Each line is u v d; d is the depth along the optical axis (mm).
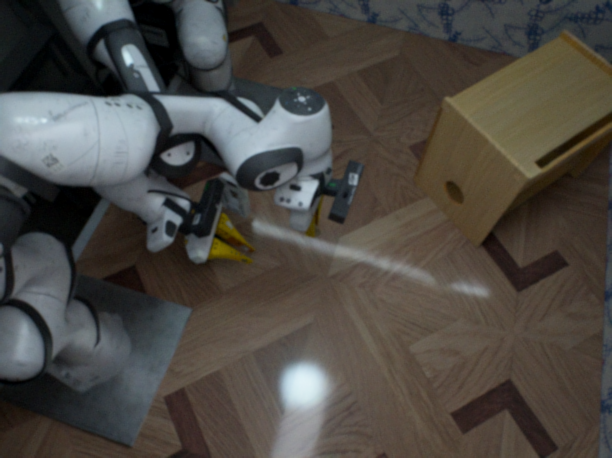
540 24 1508
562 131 1090
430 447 1079
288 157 746
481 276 1267
